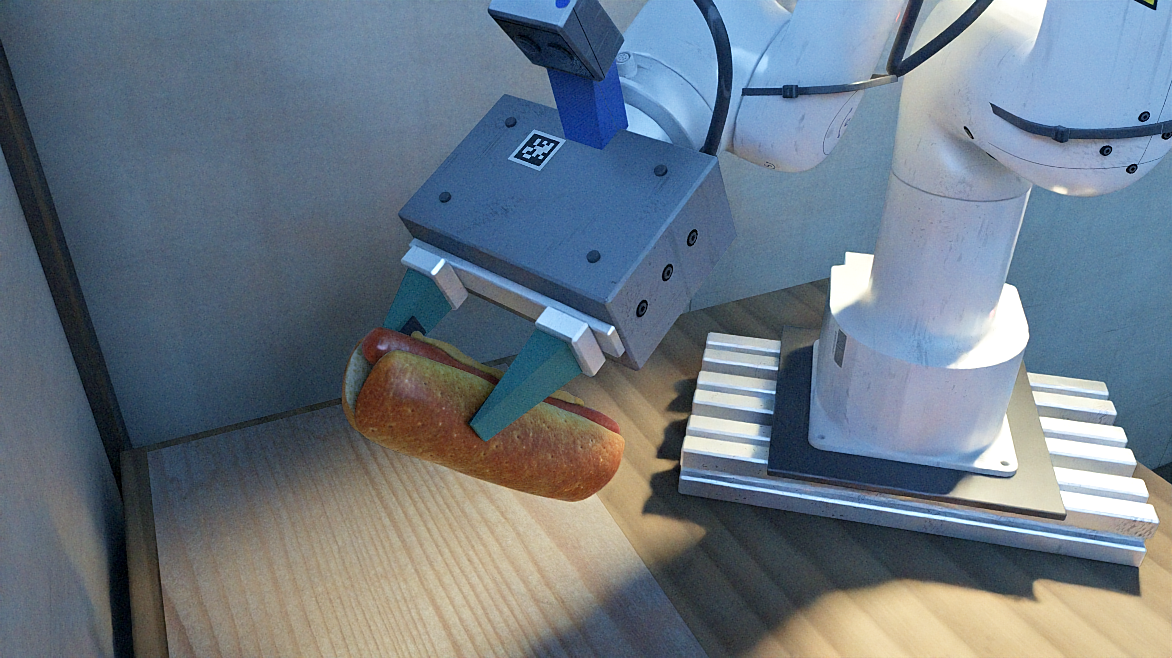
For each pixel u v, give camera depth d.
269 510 0.631
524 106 0.479
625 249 0.405
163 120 0.667
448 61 0.734
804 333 0.735
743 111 0.461
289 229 0.746
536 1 0.387
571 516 0.628
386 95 0.726
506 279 0.441
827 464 0.604
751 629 0.551
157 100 0.659
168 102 0.663
